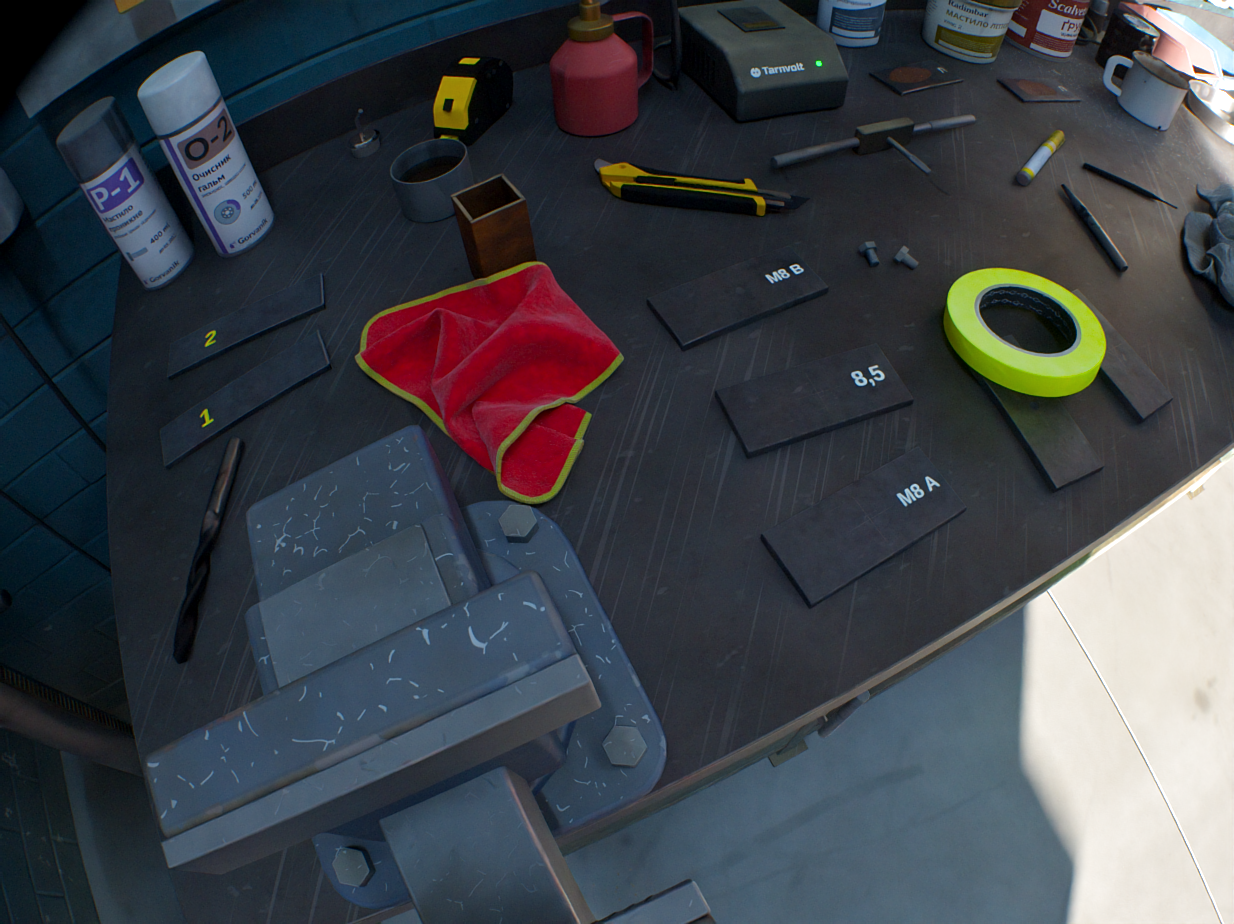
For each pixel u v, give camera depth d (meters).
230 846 0.175
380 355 0.450
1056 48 0.702
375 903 0.321
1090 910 1.130
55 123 0.380
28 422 0.622
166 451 0.440
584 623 0.384
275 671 0.256
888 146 0.583
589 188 0.551
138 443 0.450
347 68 0.545
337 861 0.320
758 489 0.438
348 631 0.264
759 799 1.227
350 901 0.322
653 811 1.061
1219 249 0.526
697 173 0.560
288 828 0.185
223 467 0.426
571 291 0.501
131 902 1.068
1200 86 0.709
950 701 1.299
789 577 0.413
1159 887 1.138
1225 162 0.668
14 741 1.015
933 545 0.426
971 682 1.314
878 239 0.533
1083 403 0.475
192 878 0.331
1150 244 0.563
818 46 0.562
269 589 0.297
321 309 0.496
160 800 0.176
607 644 0.380
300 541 0.308
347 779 0.183
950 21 0.644
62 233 0.481
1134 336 0.508
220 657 0.387
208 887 0.330
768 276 0.499
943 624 0.407
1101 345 0.450
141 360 0.485
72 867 1.035
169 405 0.464
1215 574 1.414
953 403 0.469
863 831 1.205
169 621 0.395
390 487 0.320
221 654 0.388
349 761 0.185
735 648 0.399
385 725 0.190
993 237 0.544
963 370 0.481
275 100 0.529
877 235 0.535
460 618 0.203
